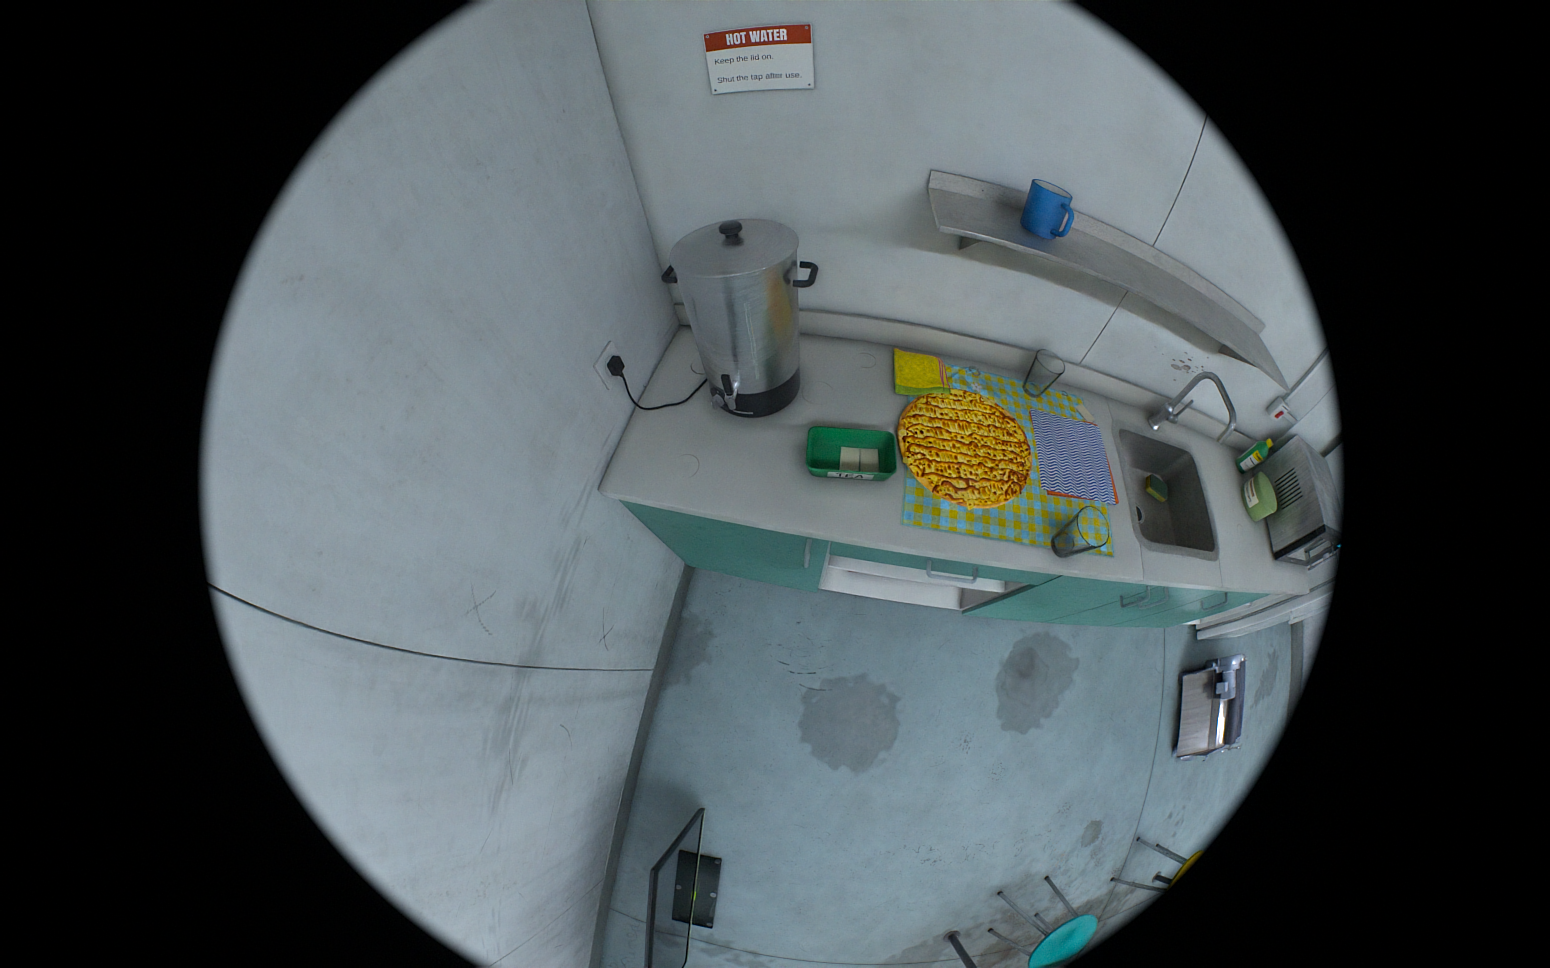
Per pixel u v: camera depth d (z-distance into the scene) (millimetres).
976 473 762
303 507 205
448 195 290
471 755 445
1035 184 407
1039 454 781
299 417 189
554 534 709
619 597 1017
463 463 460
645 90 460
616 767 1040
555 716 723
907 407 858
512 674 588
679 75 431
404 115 154
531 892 478
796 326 716
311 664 189
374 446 303
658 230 795
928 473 770
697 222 763
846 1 260
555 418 660
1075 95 273
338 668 230
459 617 465
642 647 1205
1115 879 585
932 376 889
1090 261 445
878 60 360
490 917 300
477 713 482
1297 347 298
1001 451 781
